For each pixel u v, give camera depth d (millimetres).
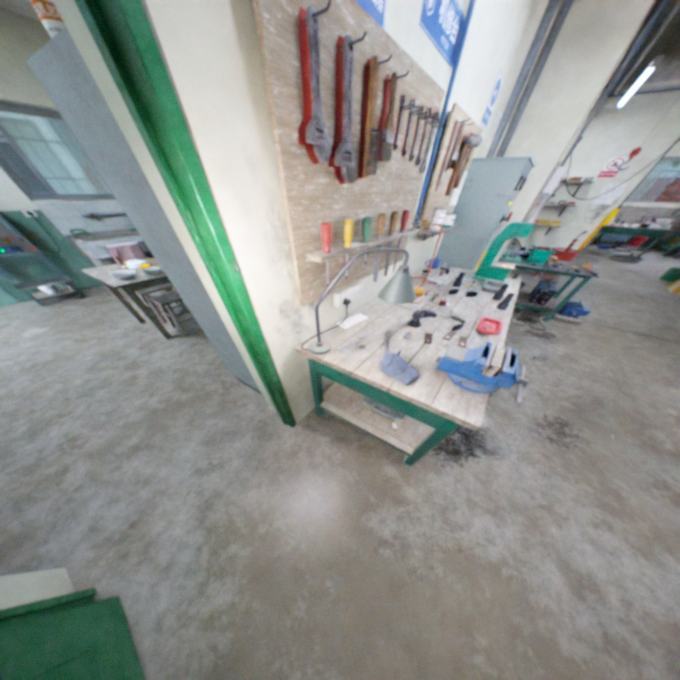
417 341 974
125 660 653
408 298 773
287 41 383
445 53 771
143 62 299
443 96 832
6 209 2288
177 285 1013
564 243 3668
